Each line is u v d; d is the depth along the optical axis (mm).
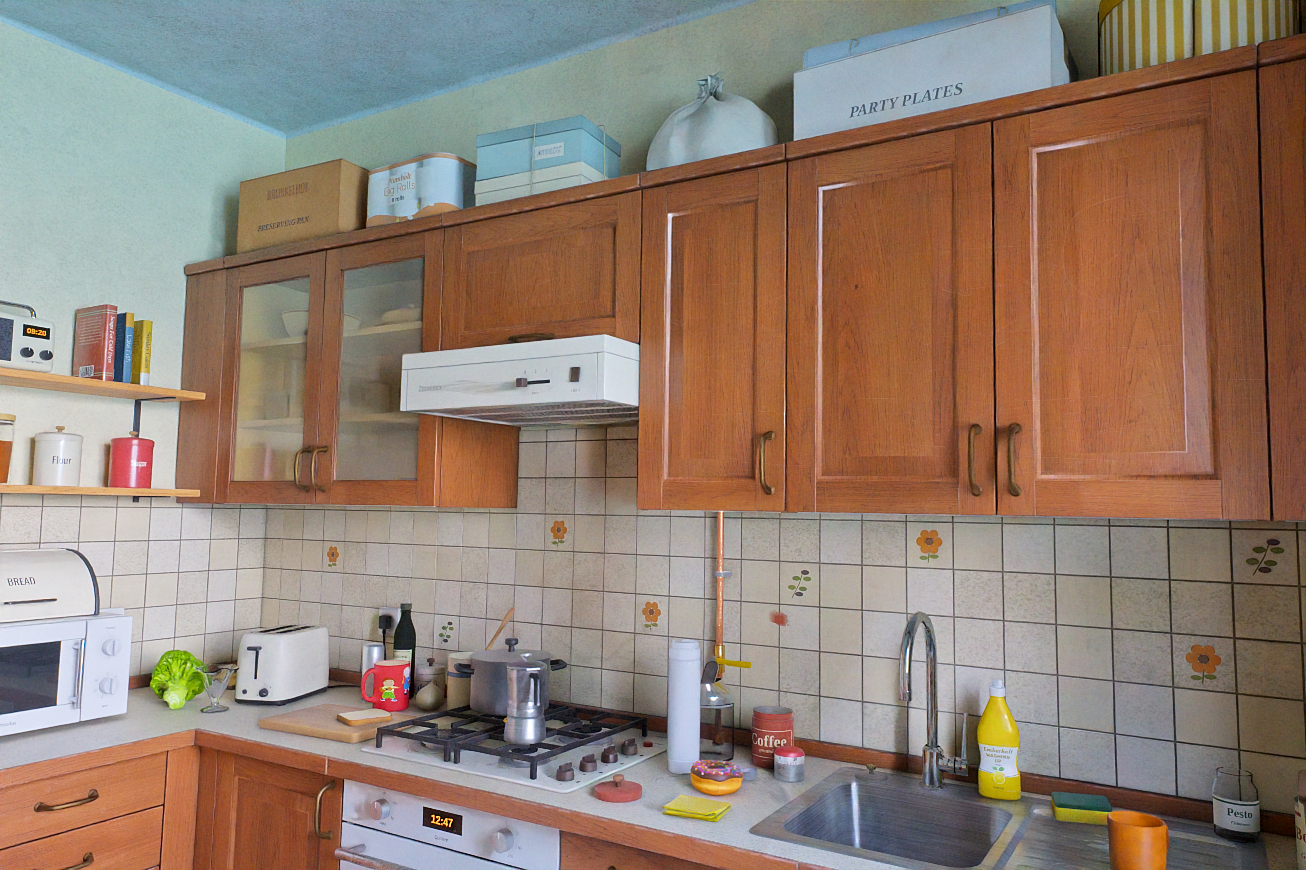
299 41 2633
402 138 2990
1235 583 1717
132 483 2630
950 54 1755
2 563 2275
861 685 2056
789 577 2163
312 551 3024
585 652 2442
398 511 2843
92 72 2735
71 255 2668
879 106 1825
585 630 2447
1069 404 1585
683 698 1946
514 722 1973
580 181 2234
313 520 3033
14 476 2527
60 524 2600
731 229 1950
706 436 1943
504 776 1881
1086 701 1824
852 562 2088
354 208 2683
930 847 1812
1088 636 1831
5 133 2535
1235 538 1719
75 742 2138
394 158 3002
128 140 2818
